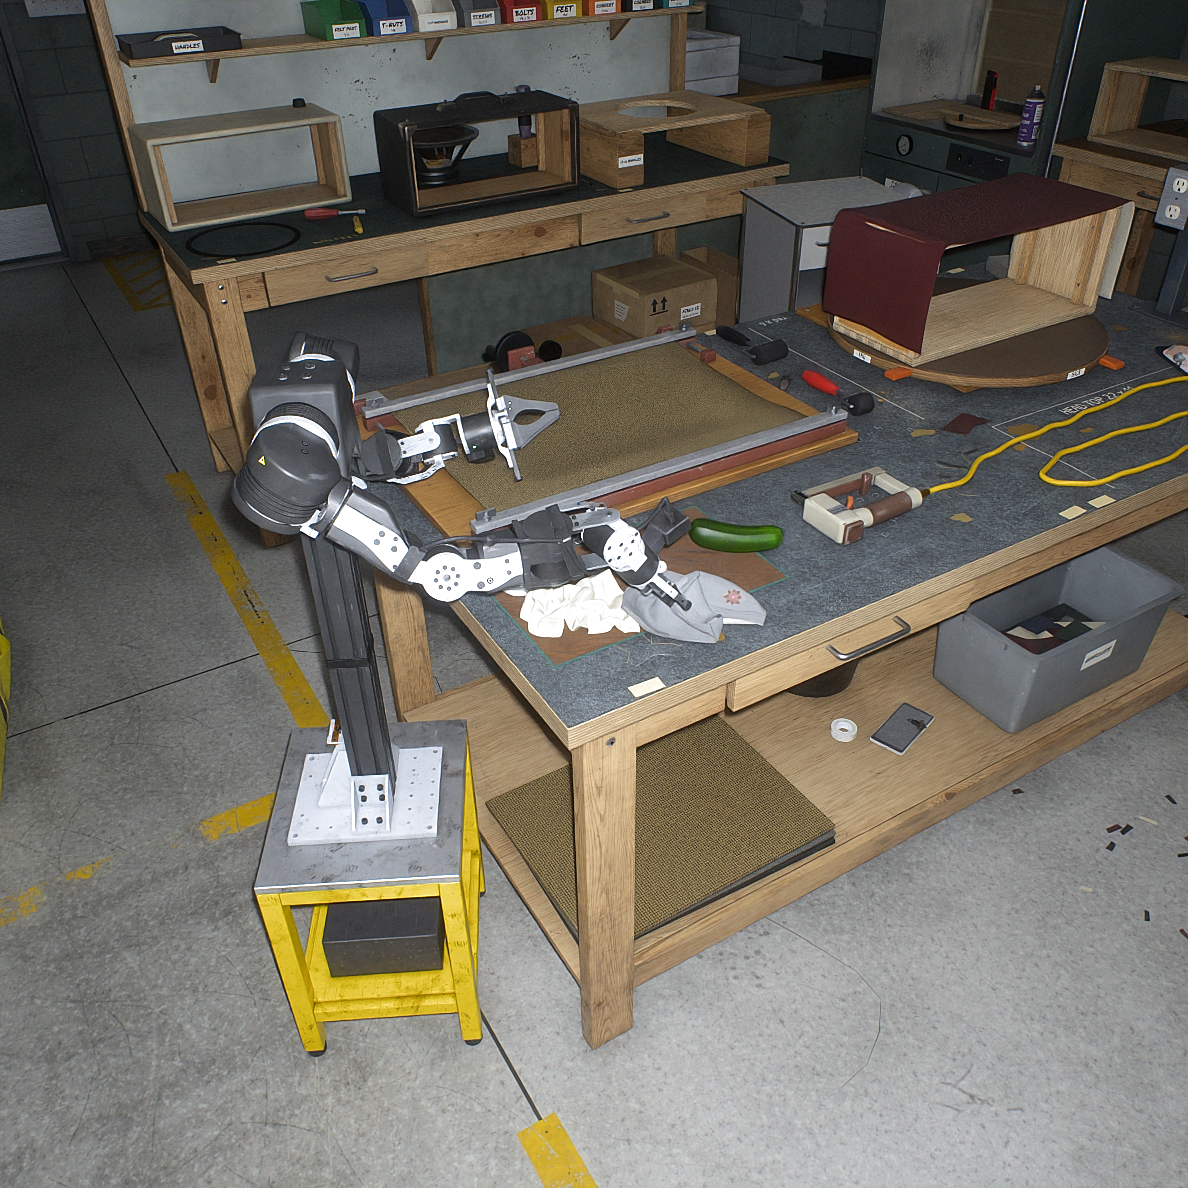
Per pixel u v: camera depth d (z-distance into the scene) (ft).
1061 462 6.204
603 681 4.643
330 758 5.768
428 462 5.331
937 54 14.535
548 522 4.304
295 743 6.176
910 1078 6.062
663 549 5.498
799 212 10.305
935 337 7.252
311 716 8.682
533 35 11.650
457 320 13.773
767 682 5.189
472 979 5.878
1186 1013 6.369
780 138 14.961
